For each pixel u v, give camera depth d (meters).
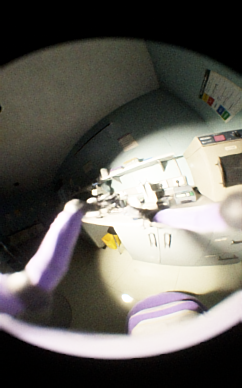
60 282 0.356
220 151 0.117
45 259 0.074
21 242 1.580
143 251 0.534
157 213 0.284
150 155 0.738
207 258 0.186
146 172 0.851
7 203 1.650
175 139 0.489
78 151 1.346
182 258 0.323
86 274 0.568
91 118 0.699
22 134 0.363
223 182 0.151
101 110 0.550
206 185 0.296
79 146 1.305
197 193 0.472
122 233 0.587
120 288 0.320
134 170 0.909
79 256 0.998
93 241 1.088
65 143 1.179
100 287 0.349
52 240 0.112
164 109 0.300
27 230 2.141
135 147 0.785
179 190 0.459
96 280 0.462
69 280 0.424
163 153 0.647
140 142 0.721
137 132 0.668
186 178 0.610
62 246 0.115
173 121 0.364
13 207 1.884
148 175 0.852
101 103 0.396
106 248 1.157
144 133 0.634
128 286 0.333
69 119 0.570
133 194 1.005
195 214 0.128
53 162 1.722
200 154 0.224
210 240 0.196
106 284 0.394
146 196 0.723
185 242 0.301
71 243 0.137
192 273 0.215
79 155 1.397
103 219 0.663
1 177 0.738
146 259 0.557
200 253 0.231
